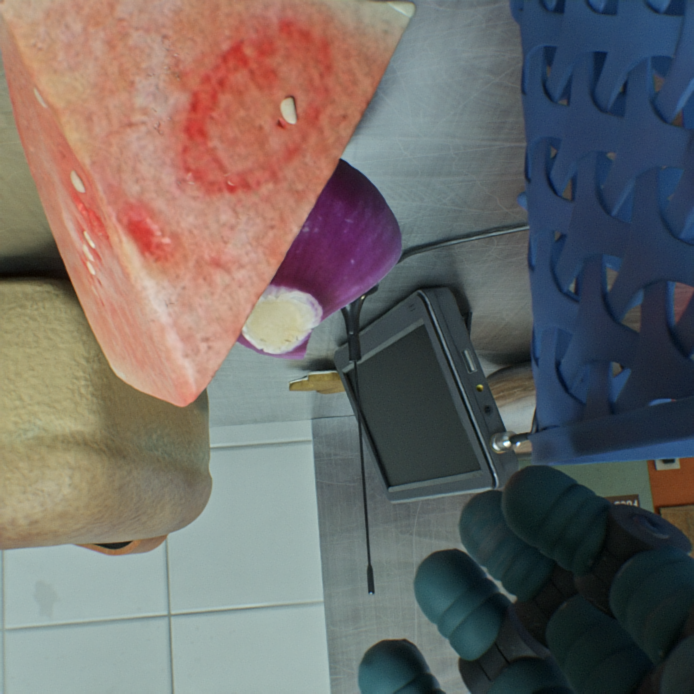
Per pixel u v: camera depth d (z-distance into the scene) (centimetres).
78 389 40.8
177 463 51.2
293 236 22.6
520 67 26.9
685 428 15.8
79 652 113.8
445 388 52.1
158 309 22.3
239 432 119.9
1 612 114.3
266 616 115.7
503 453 49.9
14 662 113.2
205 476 56.6
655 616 12.1
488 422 50.0
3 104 26.6
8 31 21.4
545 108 20.6
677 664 11.0
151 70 21.5
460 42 25.2
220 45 21.7
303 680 114.5
